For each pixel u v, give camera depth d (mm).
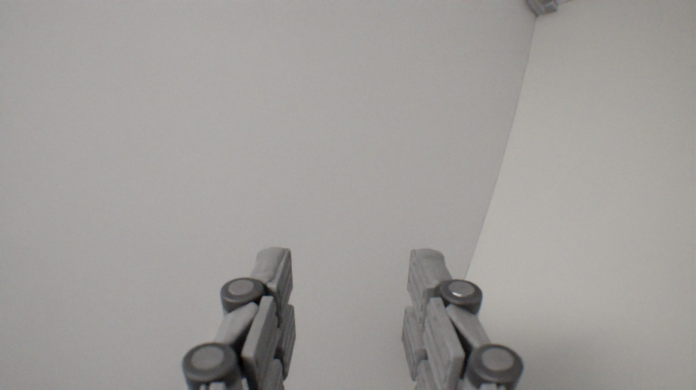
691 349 211
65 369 183
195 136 238
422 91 369
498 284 374
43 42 178
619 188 321
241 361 104
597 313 281
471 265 413
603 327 270
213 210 246
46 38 179
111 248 206
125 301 210
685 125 290
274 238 273
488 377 84
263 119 268
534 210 387
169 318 226
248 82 261
